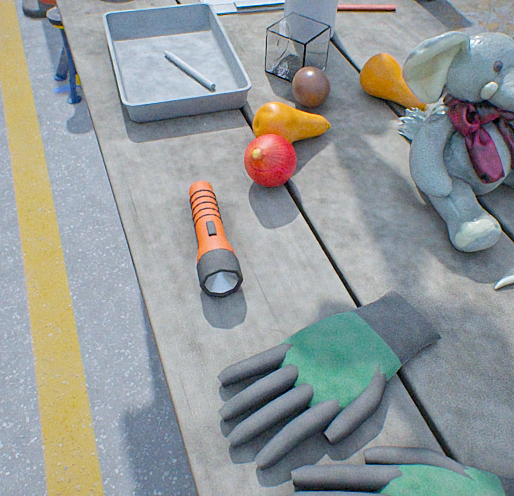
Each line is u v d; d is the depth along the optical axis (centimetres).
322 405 52.6
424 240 70.5
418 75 71.3
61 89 233.1
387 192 76.4
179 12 104.0
